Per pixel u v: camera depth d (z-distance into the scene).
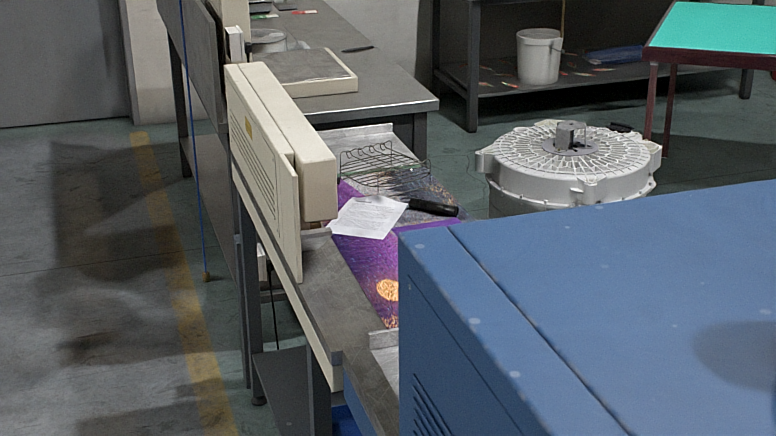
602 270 1.272
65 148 5.233
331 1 5.586
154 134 5.409
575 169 3.610
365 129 2.976
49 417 3.126
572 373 1.065
